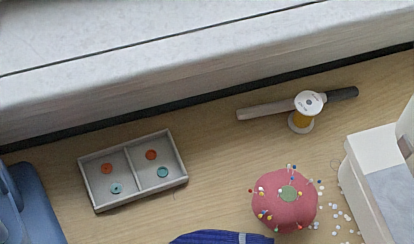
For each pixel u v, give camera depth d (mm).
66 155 673
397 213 578
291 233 646
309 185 634
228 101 711
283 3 634
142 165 667
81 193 655
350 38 695
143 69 592
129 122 694
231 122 700
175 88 671
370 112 714
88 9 619
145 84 606
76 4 621
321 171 679
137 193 643
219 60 610
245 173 673
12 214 486
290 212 617
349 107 715
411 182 593
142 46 603
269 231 646
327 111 712
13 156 669
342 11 633
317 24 624
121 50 600
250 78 704
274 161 681
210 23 619
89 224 640
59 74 585
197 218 649
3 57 590
